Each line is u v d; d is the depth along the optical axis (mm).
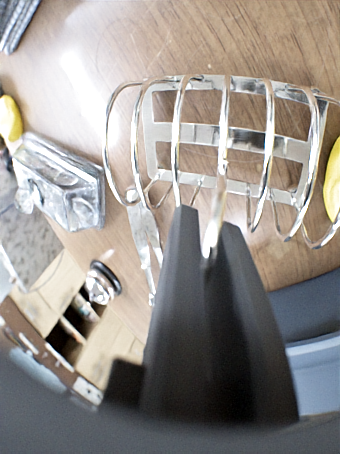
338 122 95
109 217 256
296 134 116
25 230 551
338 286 129
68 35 142
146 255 211
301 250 159
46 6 127
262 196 71
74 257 380
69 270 1583
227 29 101
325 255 148
